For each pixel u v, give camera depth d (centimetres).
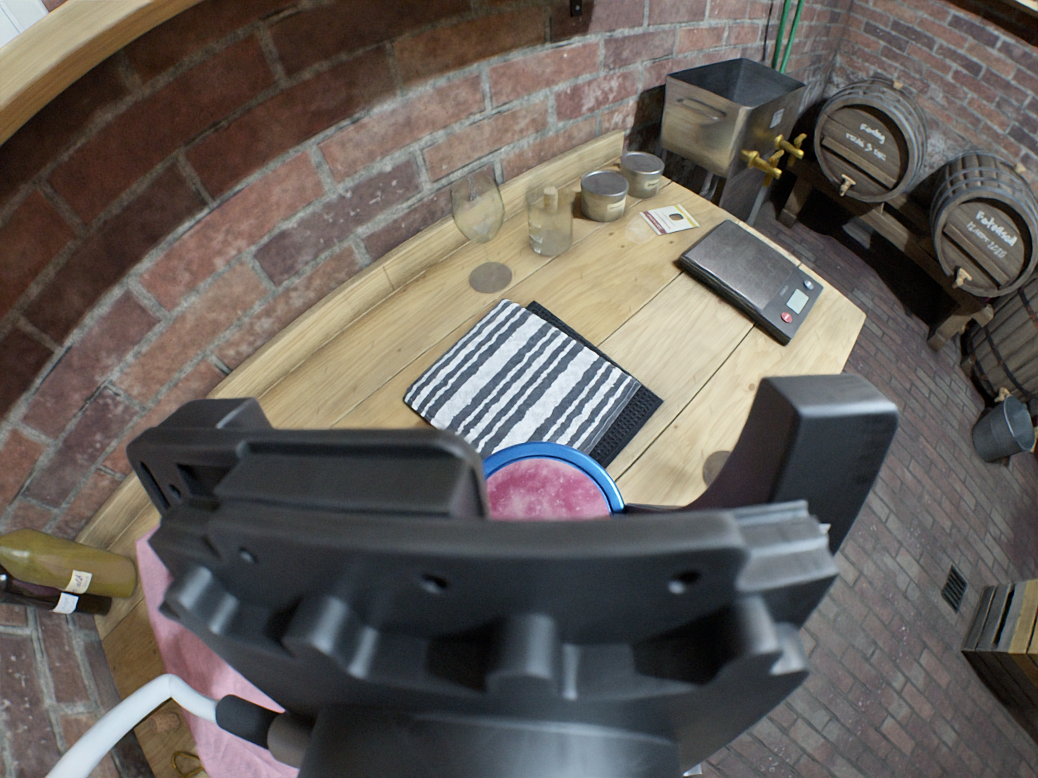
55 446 30.6
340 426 50.2
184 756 27.8
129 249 28.3
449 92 43.6
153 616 37.8
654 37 55.8
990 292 88.0
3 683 16.2
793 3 69.9
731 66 69.4
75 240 22.7
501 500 14.2
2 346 20.0
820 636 94.4
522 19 40.2
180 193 29.5
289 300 49.5
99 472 38.2
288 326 51.5
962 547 93.5
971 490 103.0
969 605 81.4
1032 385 87.9
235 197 34.8
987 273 87.7
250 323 46.9
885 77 107.9
